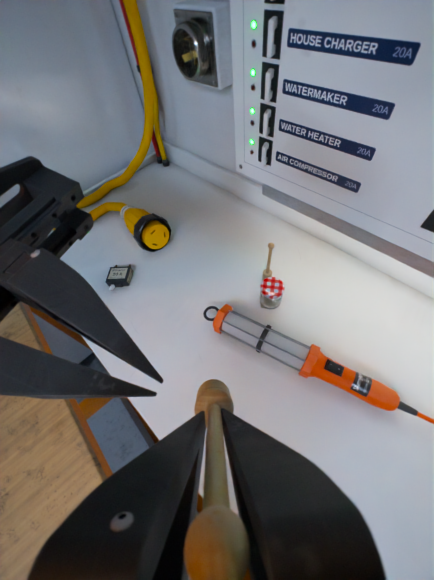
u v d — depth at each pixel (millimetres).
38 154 647
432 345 436
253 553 70
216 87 483
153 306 530
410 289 499
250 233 623
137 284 566
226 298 525
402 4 200
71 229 151
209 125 626
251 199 670
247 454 72
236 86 351
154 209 707
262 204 652
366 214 338
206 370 446
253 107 353
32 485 361
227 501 56
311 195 380
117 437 942
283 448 73
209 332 486
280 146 363
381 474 346
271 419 395
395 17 207
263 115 350
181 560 70
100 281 580
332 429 380
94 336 106
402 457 354
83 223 153
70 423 403
